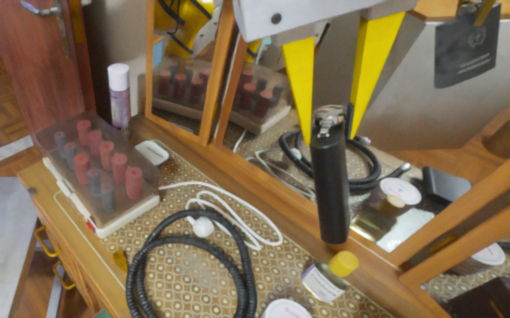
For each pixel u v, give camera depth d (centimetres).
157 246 55.3
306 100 23.3
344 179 23.6
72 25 71.1
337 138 22.3
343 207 23.7
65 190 61.8
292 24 17.8
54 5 72.0
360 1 16.5
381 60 20.6
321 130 23.4
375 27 19.3
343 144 23.3
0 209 88.8
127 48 84.1
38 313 119.8
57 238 67.5
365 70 21.2
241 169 66.4
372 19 18.9
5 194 92.8
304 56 21.1
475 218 39.6
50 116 124.4
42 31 87.3
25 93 142.0
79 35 73.6
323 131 23.2
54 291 112.0
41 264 134.5
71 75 84.9
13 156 185.4
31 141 195.1
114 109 72.9
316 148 22.3
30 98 138.5
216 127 70.6
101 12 86.0
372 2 16.5
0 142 195.2
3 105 225.6
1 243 80.7
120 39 84.8
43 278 129.9
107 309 55.6
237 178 68.8
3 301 69.9
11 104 226.3
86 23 95.5
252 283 50.6
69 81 88.4
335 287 45.4
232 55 57.7
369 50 20.3
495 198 37.1
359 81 21.8
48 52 91.3
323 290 47.7
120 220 57.9
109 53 93.0
